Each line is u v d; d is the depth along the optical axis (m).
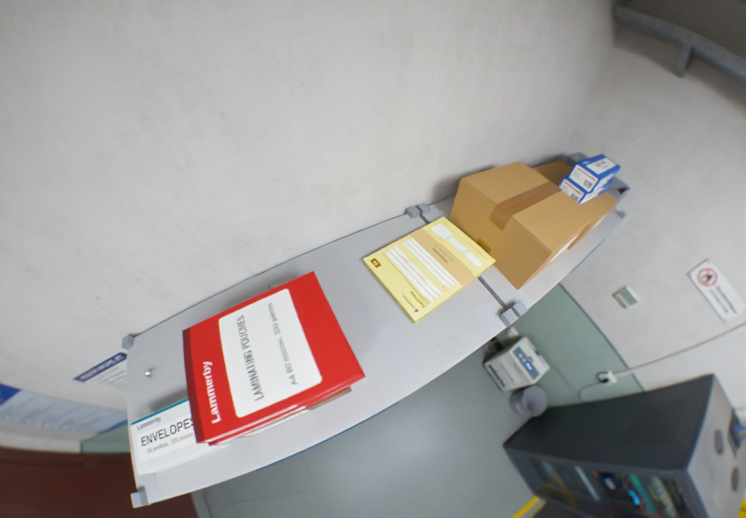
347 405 0.398
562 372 1.433
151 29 0.129
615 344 0.963
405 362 0.442
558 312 1.326
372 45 0.287
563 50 0.399
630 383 0.895
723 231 0.338
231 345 0.353
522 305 0.481
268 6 0.181
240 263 0.528
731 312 0.345
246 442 0.352
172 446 0.290
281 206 0.471
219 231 0.430
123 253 0.324
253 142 0.335
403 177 0.582
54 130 0.126
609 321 0.974
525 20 0.305
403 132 0.467
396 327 0.484
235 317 0.383
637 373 0.845
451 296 0.514
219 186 0.360
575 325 1.219
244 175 0.373
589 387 1.210
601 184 0.495
